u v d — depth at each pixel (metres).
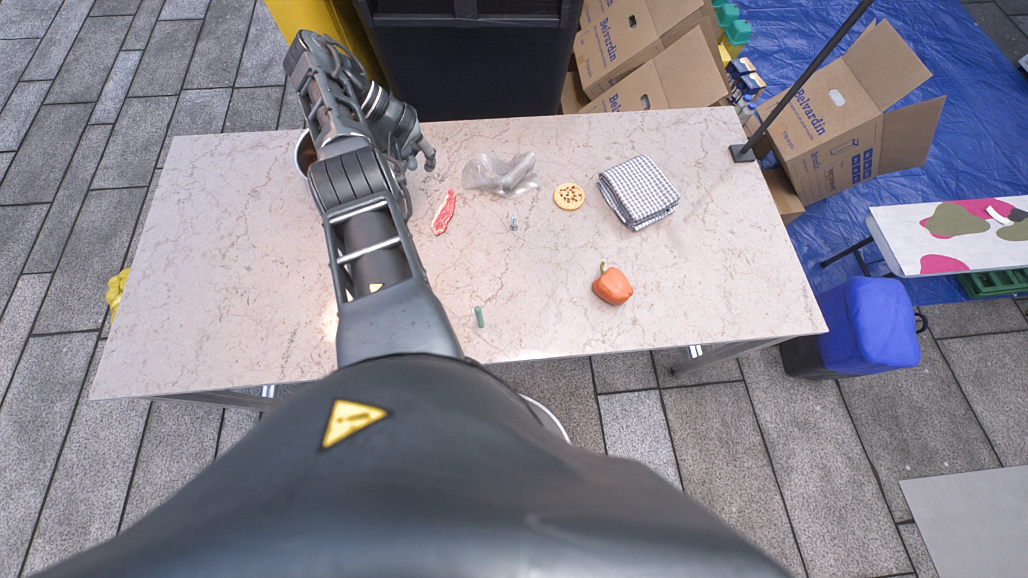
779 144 1.555
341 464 0.089
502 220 0.982
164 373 0.814
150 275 0.900
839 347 1.340
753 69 1.933
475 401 0.120
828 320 1.400
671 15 1.512
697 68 1.337
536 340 0.861
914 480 1.481
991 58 2.460
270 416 0.115
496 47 1.167
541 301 0.898
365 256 0.332
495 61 1.213
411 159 0.709
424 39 1.135
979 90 2.342
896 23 2.575
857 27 2.549
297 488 0.083
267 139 1.067
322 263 0.923
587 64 1.746
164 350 0.833
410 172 1.034
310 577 0.066
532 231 0.972
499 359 0.843
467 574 0.067
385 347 0.258
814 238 1.900
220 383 0.809
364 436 0.097
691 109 1.150
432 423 0.104
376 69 1.508
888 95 1.330
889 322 1.250
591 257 0.947
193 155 1.039
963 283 1.808
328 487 0.083
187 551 0.072
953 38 2.528
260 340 0.846
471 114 1.426
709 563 0.071
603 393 1.590
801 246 1.881
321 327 0.861
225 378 0.813
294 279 0.905
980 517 1.437
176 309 0.869
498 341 0.858
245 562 0.068
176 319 0.860
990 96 2.324
